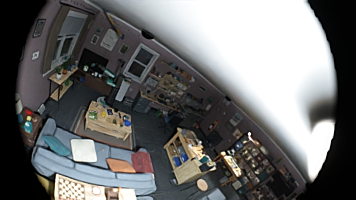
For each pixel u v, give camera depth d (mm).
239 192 2687
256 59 264
